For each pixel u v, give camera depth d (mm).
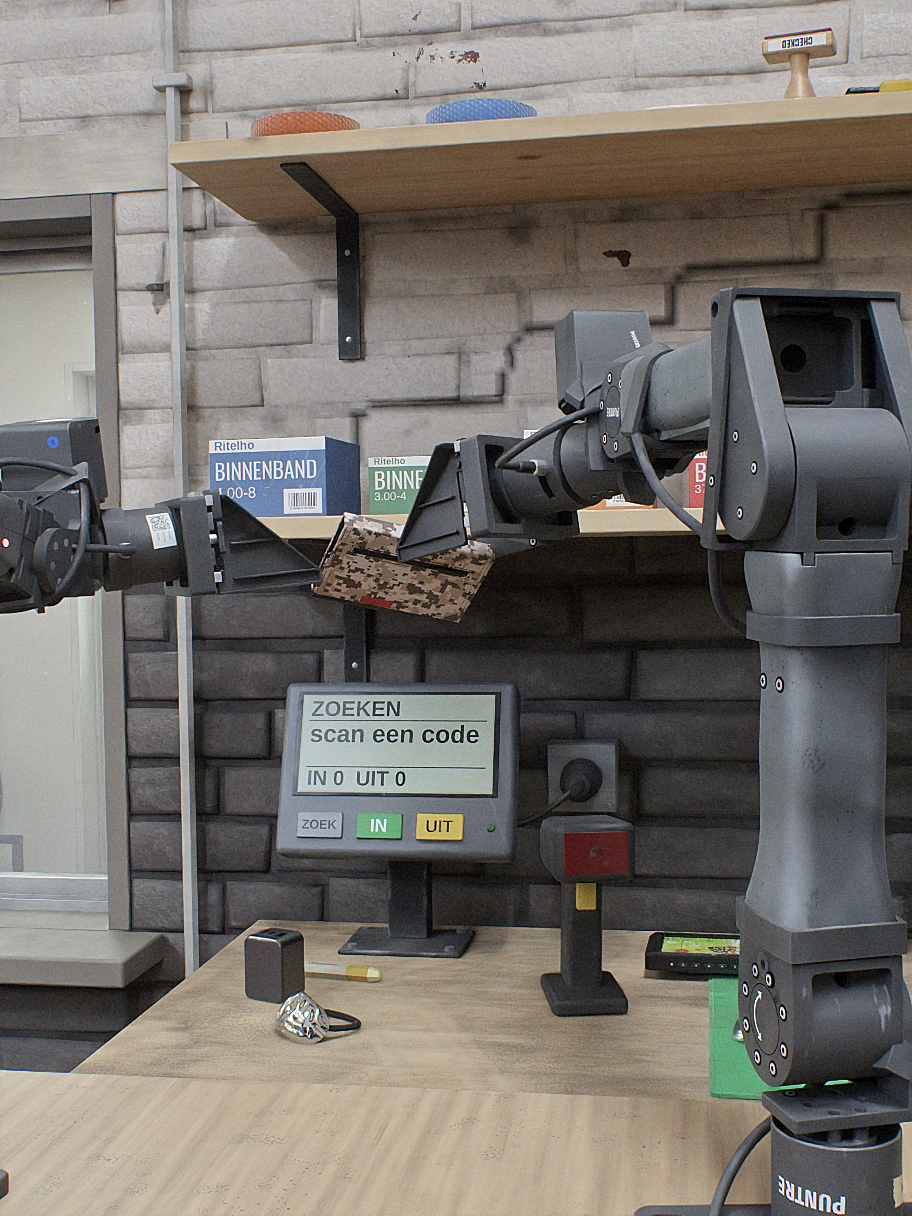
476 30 1452
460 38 1456
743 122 1191
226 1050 1102
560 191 1396
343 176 1329
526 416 1455
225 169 1299
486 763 1336
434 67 1458
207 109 1504
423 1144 822
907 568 1395
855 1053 668
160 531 1032
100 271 1527
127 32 1515
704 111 1196
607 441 924
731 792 1430
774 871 676
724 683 1427
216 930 1531
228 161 1273
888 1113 667
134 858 1544
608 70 1428
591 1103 880
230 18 1494
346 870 1506
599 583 1450
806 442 645
